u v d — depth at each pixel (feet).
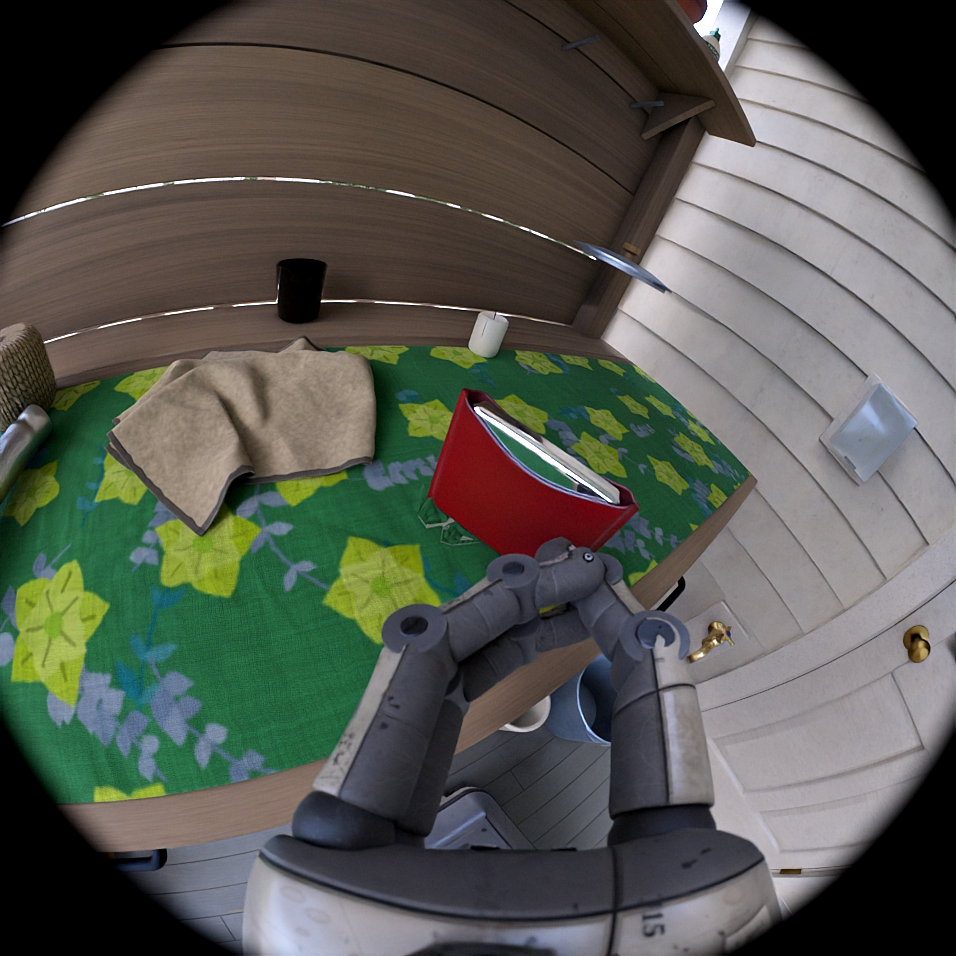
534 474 0.476
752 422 1.791
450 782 2.139
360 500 0.611
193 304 0.899
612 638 0.262
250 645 0.363
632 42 0.556
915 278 0.572
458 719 0.248
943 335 0.523
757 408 1.724
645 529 0.832
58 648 0.186
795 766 1.341
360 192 0.952
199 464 0.508
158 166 0.441
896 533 0.963
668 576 0.740
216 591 0.391
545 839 1.853
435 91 0.712
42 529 0.261
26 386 0.280
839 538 1.321
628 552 0.748
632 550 0.758
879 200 0.557
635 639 0.238
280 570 0.460
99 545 0.324
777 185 1.073
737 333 1.715
